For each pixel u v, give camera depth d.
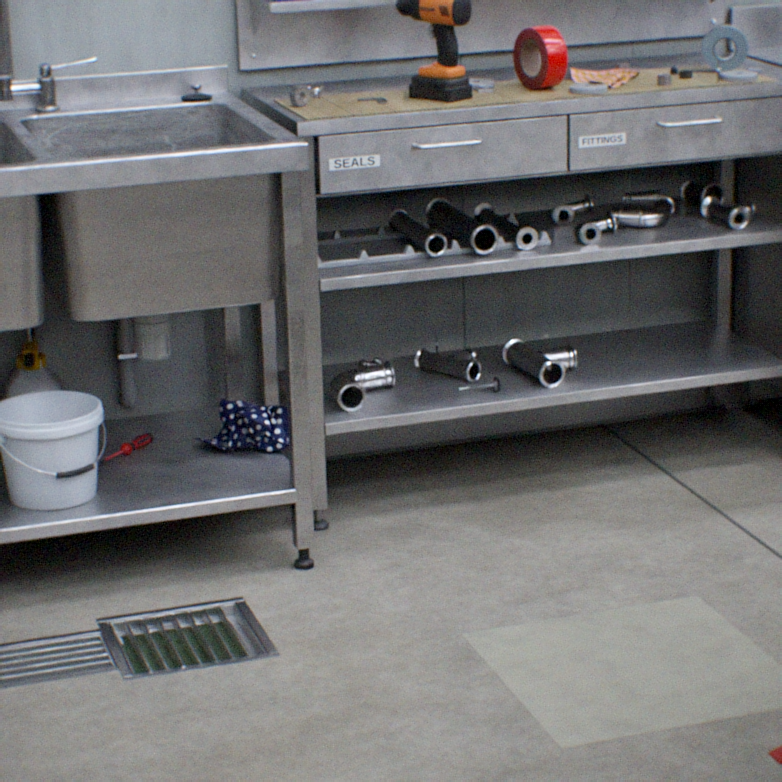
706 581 4.172
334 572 4.265
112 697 3.736
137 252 3.998
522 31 4.475
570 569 4.249
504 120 4.351
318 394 4.403
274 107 4.375
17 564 4.349
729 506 4.567
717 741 3.518
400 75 4.760
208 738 3.574
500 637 3.940
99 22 4.509
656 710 3.633
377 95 4.469
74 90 4.460
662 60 4.851
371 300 4.897
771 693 3.685
